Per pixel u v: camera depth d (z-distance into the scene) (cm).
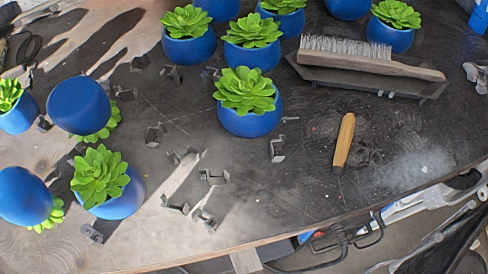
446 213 145.9
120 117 68.6
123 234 57.4
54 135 69.3
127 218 59.0
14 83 64.1
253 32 65.6
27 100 67.0
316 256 141.3
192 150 63.3
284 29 75.9
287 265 140.0
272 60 71.0
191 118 69.7
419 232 142.6
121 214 55.3
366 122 67.3
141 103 72.4
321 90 72.0
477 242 119.4
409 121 66.9
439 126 65.9
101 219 59.0
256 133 63.4
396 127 66.3
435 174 60.2
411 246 139.3
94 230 54.9
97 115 59.0
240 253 63.5
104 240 56.8
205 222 54.2
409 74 66.1
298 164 63.2
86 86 58.5
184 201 60.4
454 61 76.0
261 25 65.8
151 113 70.9
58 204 56.5
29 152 67.3
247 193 60.7
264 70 72.5
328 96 71.1
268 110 57.9
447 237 51.0
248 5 88.6
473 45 79.8
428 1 90.6
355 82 70.8
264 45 65.9
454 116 67.0
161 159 65.1
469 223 46.2
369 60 65.4
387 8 71.4
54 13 95.4
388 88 65.8
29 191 48.2
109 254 55.4
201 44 71.6
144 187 59.3
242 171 63.0
